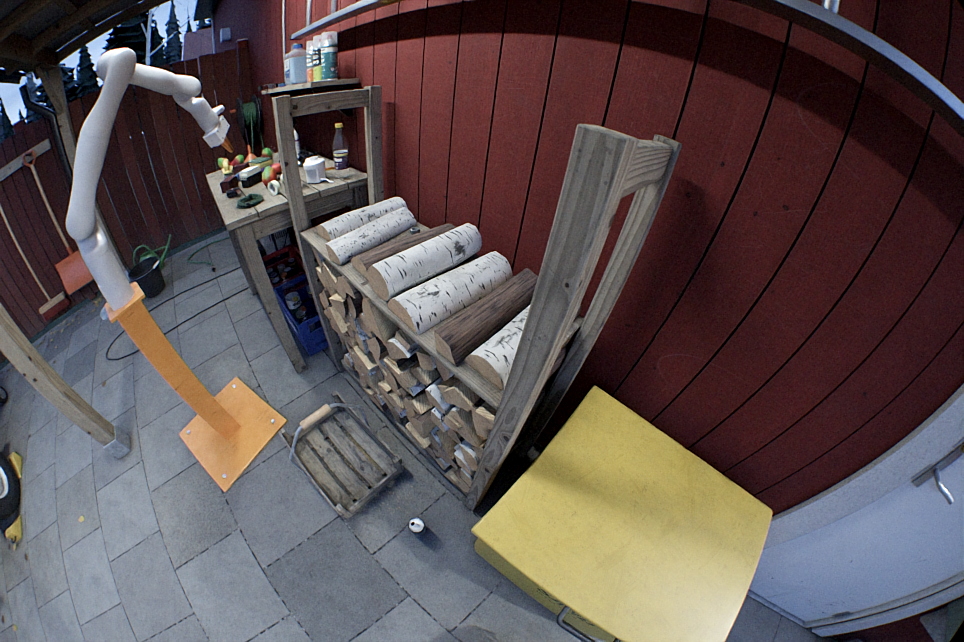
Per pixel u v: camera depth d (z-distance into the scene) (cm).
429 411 83.5
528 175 69.8
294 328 148.5
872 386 27.7
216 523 79.3
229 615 54.6
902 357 21.3
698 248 49.9
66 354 105.4
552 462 61.9
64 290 120.0
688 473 57.7
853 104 16.5
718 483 54.7
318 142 137.5
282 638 55.1
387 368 84.2
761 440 52.2
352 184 108.1
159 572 54.1
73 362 104.0
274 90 103.2
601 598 40.6
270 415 120.1
